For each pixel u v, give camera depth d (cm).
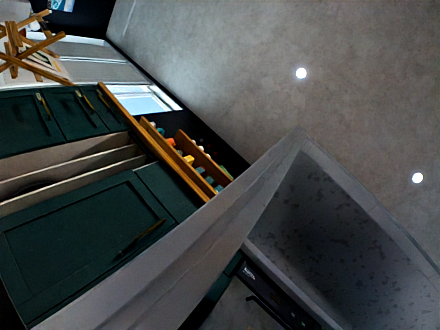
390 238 42.8
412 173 156.7
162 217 75.3
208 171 182.0
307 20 184.1
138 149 109.7
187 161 166.1
